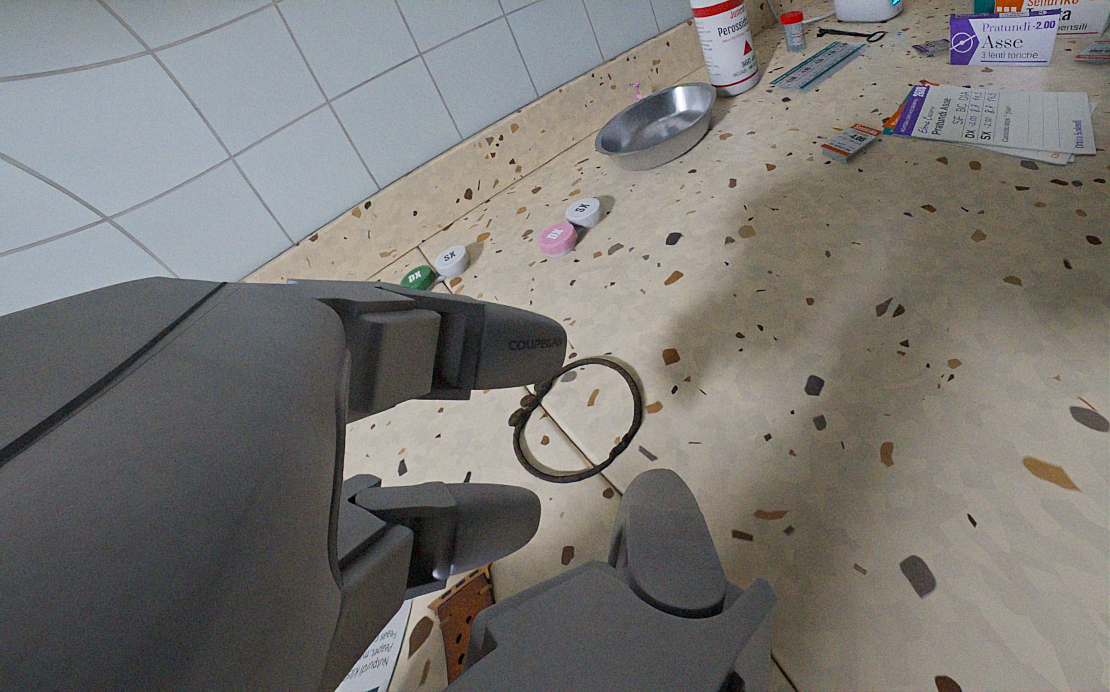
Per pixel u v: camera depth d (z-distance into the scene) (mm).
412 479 218
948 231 247
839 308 233
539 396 244
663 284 297
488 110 477
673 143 416
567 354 270
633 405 226
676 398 221
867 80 452
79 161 277
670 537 64
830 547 139
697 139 441
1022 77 357
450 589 161
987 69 391
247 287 56
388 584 82
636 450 203
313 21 351
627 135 498
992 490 135
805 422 187
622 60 558
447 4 422
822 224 295
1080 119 277
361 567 77
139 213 300
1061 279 190
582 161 500
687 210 360
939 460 149
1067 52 368
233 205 341
